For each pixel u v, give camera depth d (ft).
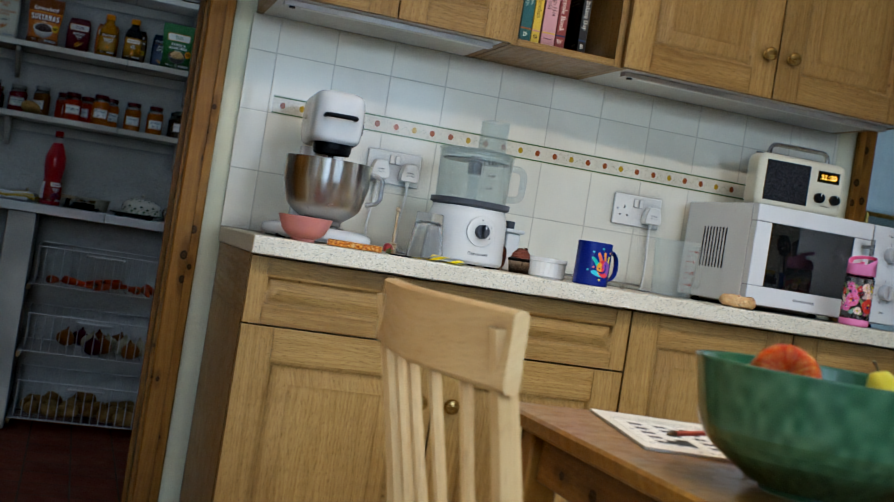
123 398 16.684
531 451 5.082
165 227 9.834
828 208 10.549
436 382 3.842
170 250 9.719
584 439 4.434
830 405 3.524
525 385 8.631
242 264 8.352
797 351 3.727
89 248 16.339
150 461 9.695
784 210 9.784
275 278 8.078
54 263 16.222
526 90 10.539
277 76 9.889
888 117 10.440
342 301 8.210
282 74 9.901
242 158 9.834
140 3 16.184
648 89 10.607
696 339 9.023
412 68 10.225
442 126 10.326
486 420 8.558
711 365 3.831
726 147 11.147
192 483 9.153
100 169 16.457
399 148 10.223
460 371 3.589
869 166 11.582
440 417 3.856
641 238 10.932
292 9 9.429
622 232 10.873
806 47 10.197
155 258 16.608
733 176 11.183
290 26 9.903
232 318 8.421
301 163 8.665
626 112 10.832
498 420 3.440
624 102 10.822
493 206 9.258
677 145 10.997
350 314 8.248
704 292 10.345
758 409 3.648
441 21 9.211
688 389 9.026
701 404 3.922
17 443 14.078
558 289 8.549
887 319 10.124
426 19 9.174
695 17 9.851
